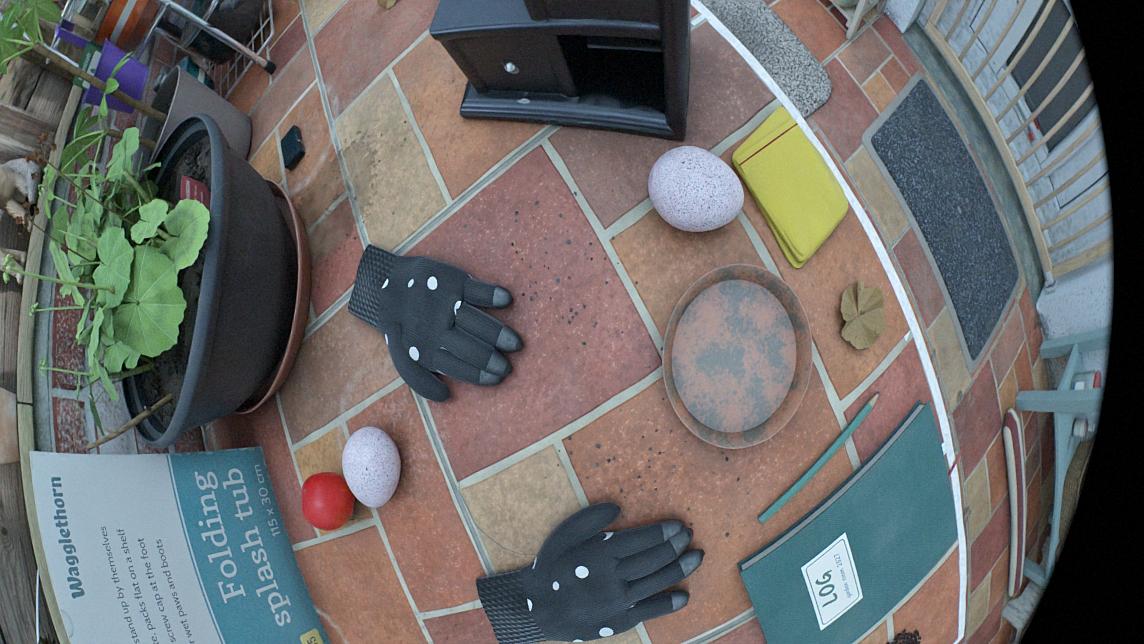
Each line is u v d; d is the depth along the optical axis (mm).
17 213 369
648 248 311
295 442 455
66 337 389
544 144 371
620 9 221
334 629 382
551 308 340
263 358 407
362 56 523
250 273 368
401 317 385
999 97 284
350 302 424
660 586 233
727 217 252
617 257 323
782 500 216
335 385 436
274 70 644
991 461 270
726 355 264
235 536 373
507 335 332
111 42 443
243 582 343
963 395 393
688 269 293
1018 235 292
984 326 372
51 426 310
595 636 246
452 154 416
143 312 275
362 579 376
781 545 200
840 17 683
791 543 196
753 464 240
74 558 180
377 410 404
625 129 327
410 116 456
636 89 316
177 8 455
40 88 493
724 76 298
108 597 190
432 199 417
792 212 244
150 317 278
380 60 502
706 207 249
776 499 223
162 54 845
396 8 512
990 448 285
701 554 233
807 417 225
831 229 230
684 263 295
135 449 432
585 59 341
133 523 266
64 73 564
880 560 146
